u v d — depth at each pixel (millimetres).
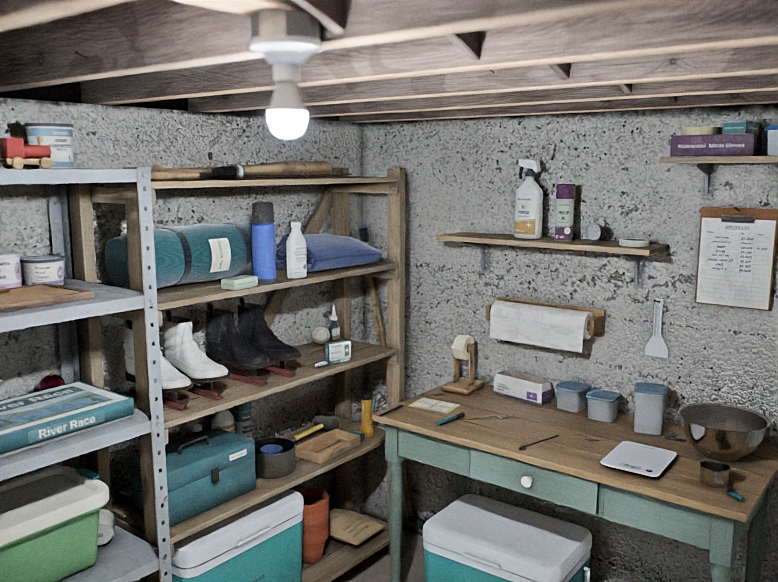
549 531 2602
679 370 2510
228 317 2524
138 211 1976
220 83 1901
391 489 2678
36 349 2187
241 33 1257
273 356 2555
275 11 1070
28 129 1949
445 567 2612
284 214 2928
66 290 1889
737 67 1511
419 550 3207
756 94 2220
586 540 2563
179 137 2499
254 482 2499
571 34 1302
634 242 2403
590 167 2617
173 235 2275
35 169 1650
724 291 2375
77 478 2037
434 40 1480
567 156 2666
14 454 1729
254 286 2354
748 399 2384
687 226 2438
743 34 1132
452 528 2624
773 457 2244
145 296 1903
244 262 2475
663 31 1205
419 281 3158
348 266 2775
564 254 2726
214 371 2299
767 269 2288
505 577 2463
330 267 2690
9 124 2057
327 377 3226
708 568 2540
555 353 2796
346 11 1109
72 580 1919
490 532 2595
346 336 3164
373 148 3222
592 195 2626
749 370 2371
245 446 2449
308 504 2942
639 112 2489
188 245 2289
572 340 2611
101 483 1992
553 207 2724
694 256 2437
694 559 2566
